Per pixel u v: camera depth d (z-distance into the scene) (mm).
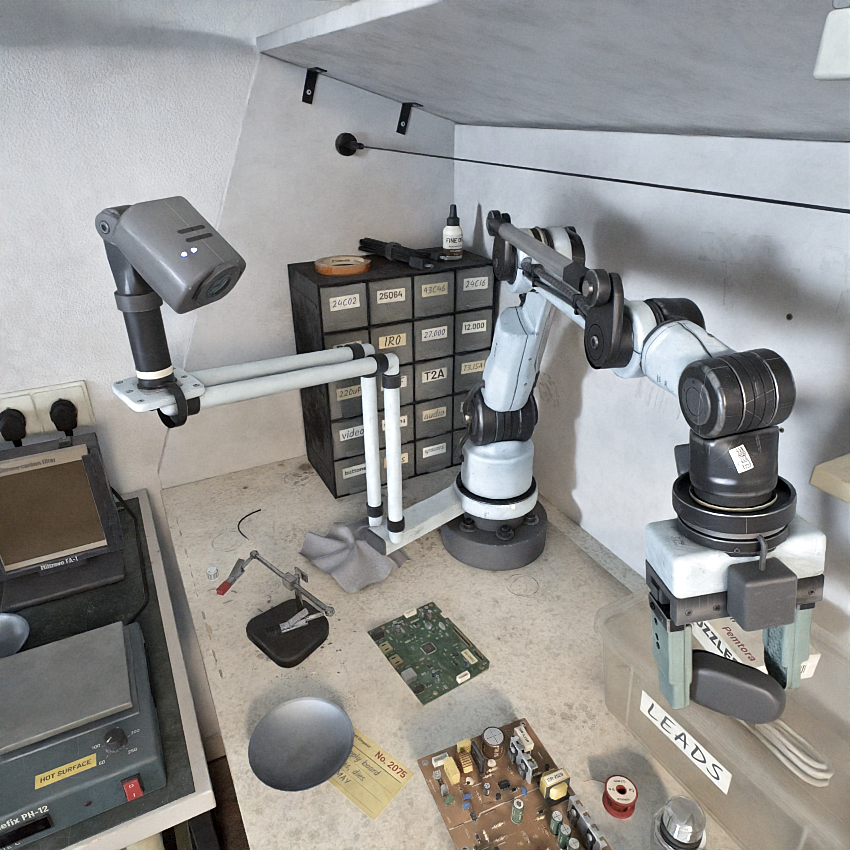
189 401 519
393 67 752
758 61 415
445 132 1062
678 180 690
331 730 656
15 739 586
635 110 642
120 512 1030
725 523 368
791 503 367
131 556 929
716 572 384
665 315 434
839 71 252
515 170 943
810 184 566
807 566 387
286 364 642
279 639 764
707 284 685
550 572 892
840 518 608
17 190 860
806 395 612
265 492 1083
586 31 446
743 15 351
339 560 881
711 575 384
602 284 415
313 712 669
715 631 586
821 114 492
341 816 589
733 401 347
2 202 858
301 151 970
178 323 1028
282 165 966
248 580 883
